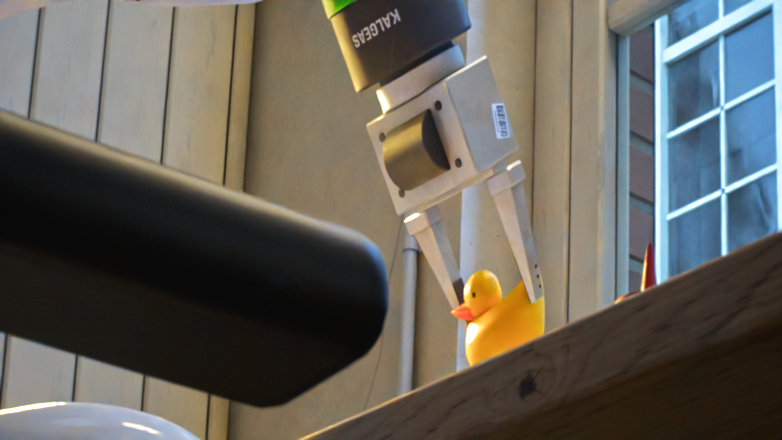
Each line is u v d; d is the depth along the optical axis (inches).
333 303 17.11
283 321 16.95
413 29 57.80
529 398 27.86
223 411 94.70
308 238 17.10
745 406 26.90
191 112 97.23
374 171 89.03
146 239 16.23
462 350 81.30
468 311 60.01
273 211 17.02
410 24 57.79
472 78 58.40
